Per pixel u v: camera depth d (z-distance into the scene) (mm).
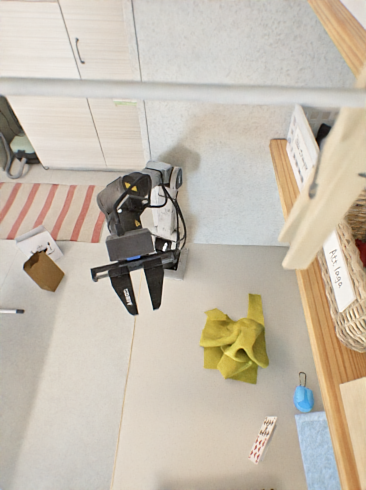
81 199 2458
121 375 1668
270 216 981
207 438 763
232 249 1117
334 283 428
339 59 566
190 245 1124
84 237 2223
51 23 1647
